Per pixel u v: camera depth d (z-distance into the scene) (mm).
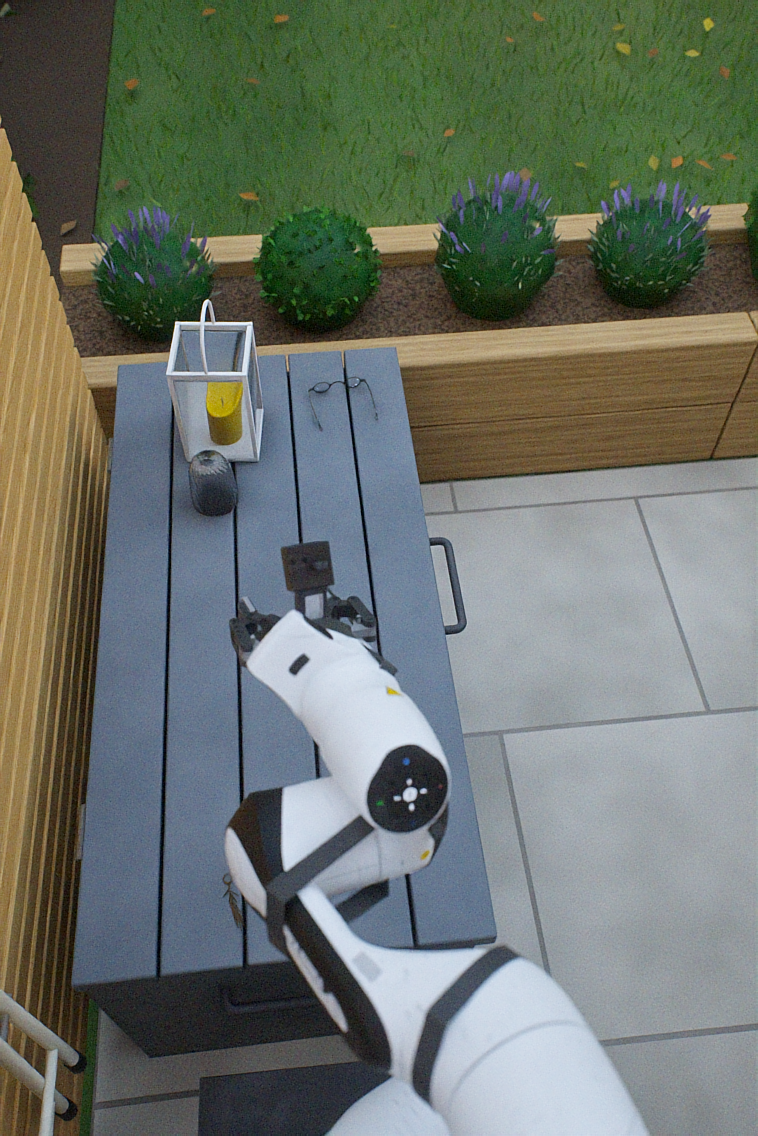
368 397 1858
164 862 1331
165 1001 1397
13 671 1422
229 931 1278
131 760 1418
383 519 1684
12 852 1354
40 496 1635
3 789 1336
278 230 2164
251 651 928
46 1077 1257
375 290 2241
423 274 2389
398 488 1725
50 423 1741
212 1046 1671
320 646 835
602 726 2067
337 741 770
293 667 834
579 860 1899
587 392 2265
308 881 737
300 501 1707
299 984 1406
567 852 1908
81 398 2004
